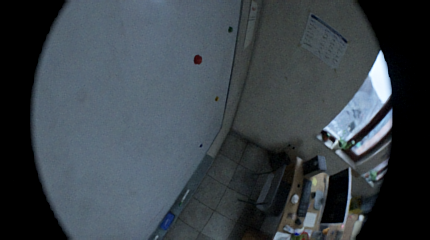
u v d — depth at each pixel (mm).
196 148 510
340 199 315
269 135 1499
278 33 622
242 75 889
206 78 305
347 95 446
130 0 52
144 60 117
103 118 90
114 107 102
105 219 95
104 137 97
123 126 125
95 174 85
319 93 684
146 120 167
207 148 752
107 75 78
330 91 583
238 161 1665
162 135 228
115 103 102
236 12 261
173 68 175
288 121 1135
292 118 1072
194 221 1123
